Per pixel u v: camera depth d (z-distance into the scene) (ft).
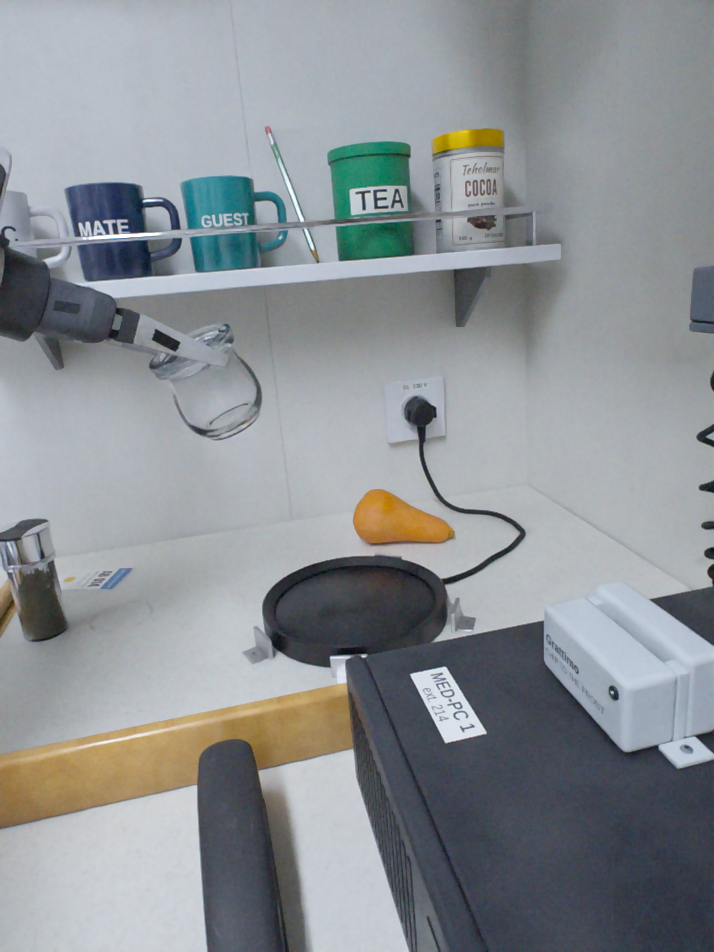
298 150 2.540
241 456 2.828
